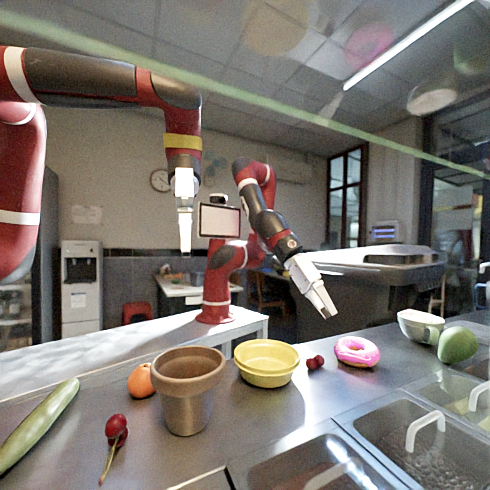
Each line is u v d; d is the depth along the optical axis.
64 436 0.328
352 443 0.321
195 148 0.572
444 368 0.532
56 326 2.410
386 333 0.742
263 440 0.328
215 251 1.066
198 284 2.184
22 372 0.638
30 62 0.404
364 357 0.516
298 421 0.365
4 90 0.421
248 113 2.787
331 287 1.388
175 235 3.074
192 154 0.560
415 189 2.760
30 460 0.291
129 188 2.812
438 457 0.357
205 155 3.204
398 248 1.179
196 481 0.270
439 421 0.376
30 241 0.625
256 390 0.442
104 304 2.738
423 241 2.782
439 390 0.477
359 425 0.371
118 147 2.742
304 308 1.563
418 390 0.444
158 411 0.380
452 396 0.494
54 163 2.485
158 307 2.914
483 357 0.583
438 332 0.610
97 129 2.642
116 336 0.894
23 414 0.368
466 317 0.992
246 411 0.385
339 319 1.354
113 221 2.752
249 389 0.444
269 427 0.352
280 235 0.702
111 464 0.288
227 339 1.003
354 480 0.307
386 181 3.031
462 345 0.517
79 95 0.447
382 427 0.394
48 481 0.266
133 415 0.370
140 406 0.391
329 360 0.562
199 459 0.297
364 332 0.748
